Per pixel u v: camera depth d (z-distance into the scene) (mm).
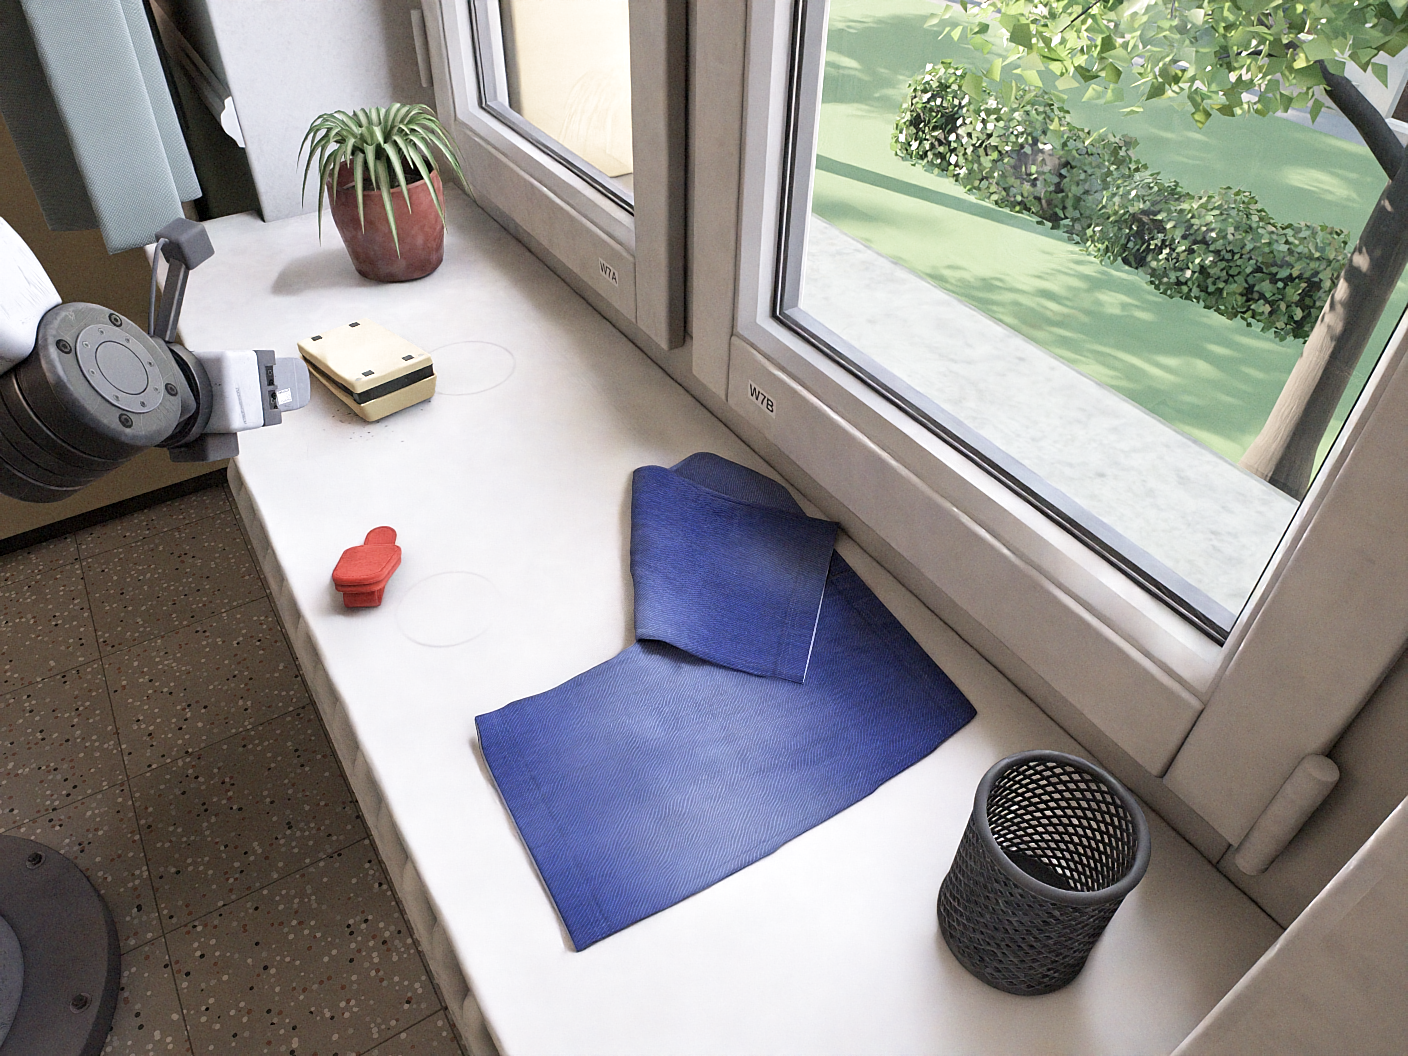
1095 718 544
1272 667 432
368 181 1025
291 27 1043
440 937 690
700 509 733
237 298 1000
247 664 1690
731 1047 455
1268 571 431
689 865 523
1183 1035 460
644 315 855
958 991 476
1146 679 500
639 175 774
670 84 697
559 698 606
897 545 650
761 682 621
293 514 742
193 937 1316
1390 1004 184
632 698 608
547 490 769
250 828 1447
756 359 721
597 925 497
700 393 864
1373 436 358
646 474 744
